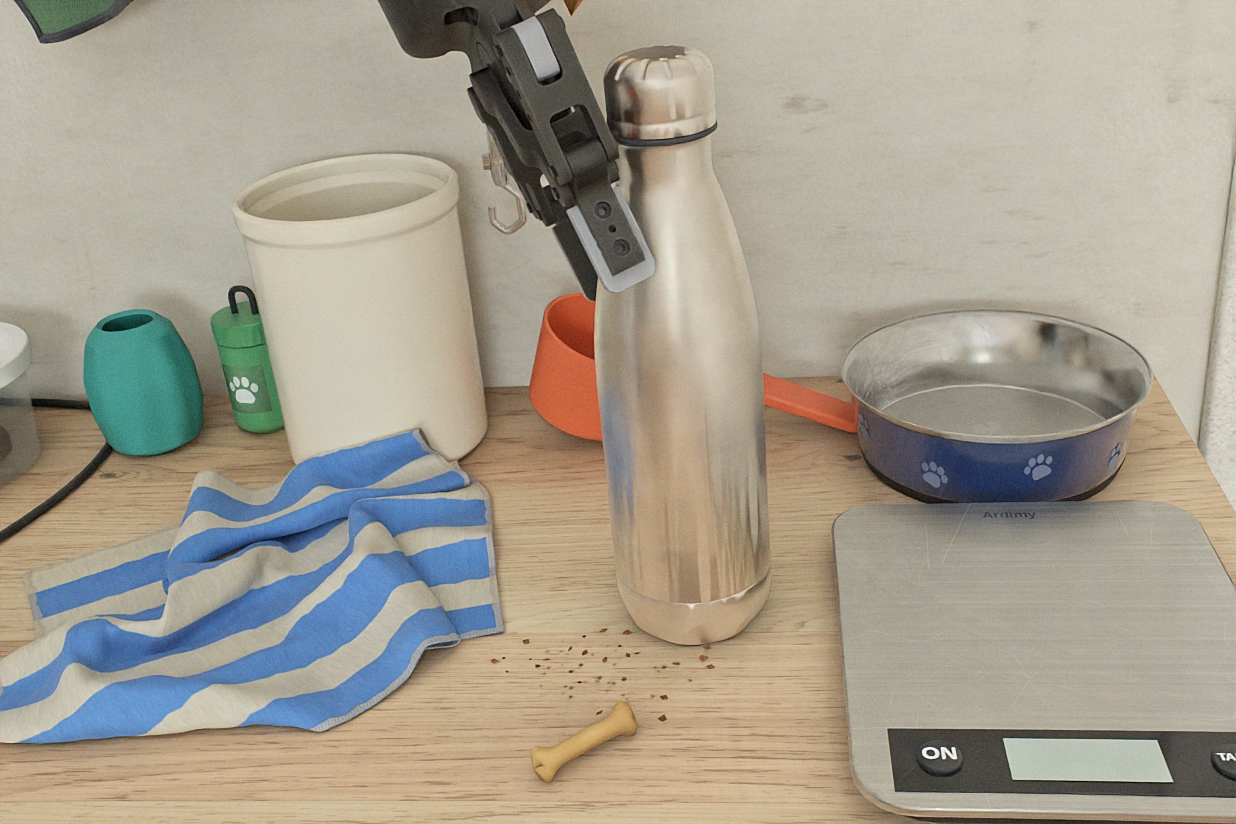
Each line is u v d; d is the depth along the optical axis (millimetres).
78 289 877
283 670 614
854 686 549
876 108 774
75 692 586
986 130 773
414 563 687
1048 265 806
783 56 765
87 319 886
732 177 800
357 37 784
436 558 688
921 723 526
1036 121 768
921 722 526
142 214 848
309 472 754
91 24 755
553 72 492
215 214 843
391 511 723
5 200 853
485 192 819
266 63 797
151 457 828
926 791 493
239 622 656
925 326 795
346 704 594
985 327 796
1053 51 750
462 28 535
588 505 733
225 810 544
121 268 867
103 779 567
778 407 775
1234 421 822
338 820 533
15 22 801
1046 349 785
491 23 512
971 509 661
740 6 755
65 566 719
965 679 547
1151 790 485
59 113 823
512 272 842
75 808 553
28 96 820
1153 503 653
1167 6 734
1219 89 751
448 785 545
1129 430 695
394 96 798
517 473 771
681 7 759
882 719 530
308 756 568
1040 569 611
